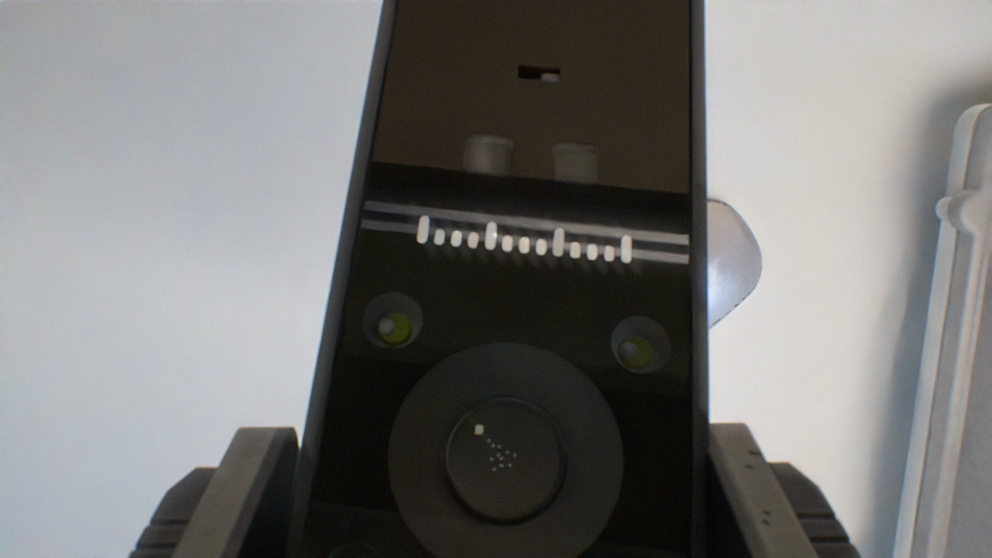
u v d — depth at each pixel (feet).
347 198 0.370
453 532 0.324
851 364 1.384
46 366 1.359
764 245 1.357
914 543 1.254
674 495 0.326
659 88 0.402
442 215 0.370
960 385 1.193
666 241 0.369
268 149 1.323
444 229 0.368
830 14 1.314
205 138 1.319
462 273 0.360
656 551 0.317
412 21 0.412
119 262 1.341
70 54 1.300
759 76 1.324
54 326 1.351
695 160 0.383
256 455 0.329
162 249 1.339
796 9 1.312
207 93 1.311
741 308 1.369
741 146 1.336
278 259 1.345
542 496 0.331
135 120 1.314
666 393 0.342
